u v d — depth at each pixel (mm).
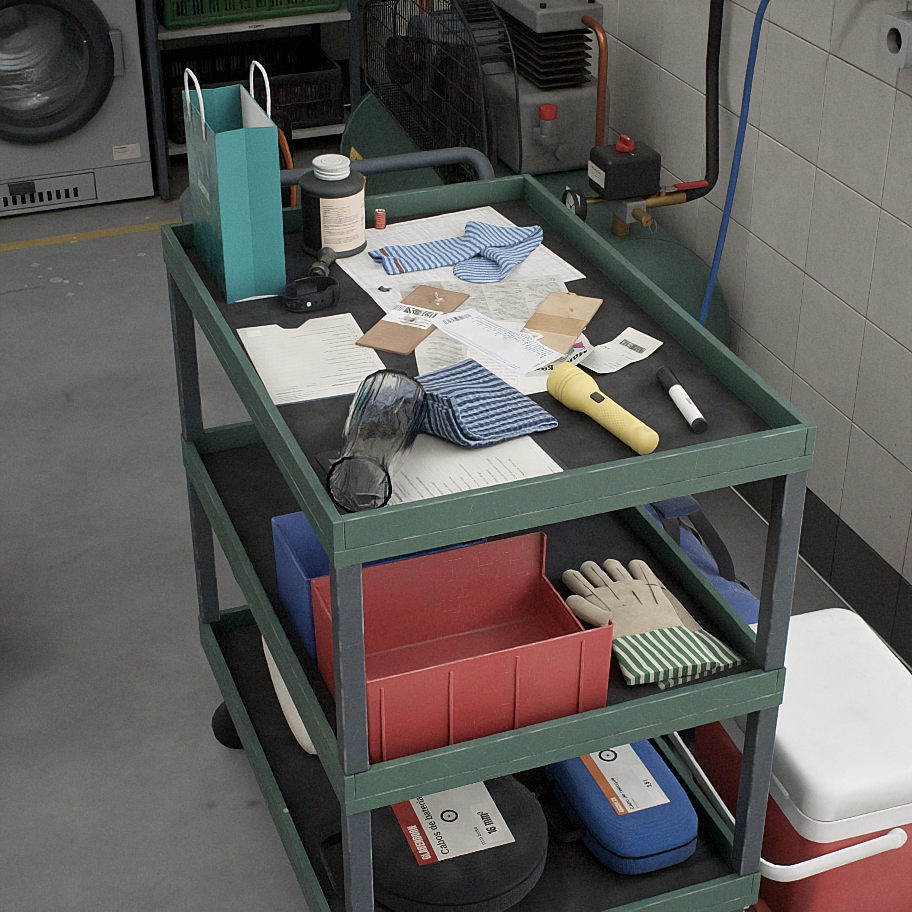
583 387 1901
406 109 3710
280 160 4321
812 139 2900
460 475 1800
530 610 2128
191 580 3142
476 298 2184
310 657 2064
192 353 2394
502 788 2241
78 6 4385
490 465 1818
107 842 2544
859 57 2721
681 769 2333
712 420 1909
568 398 1908
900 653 2931
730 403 1944
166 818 2589
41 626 3018
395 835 2165
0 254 4444
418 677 1844
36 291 4244
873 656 2382
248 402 1952
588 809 2220
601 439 1872
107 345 3982
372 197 2400
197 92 2082
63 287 4264
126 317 4113
